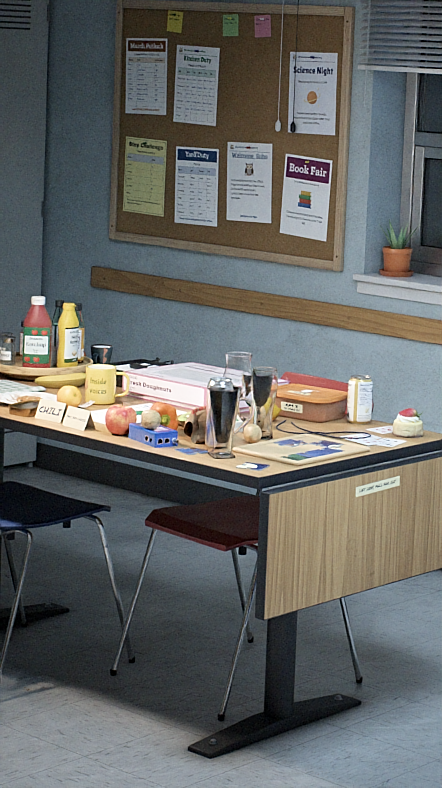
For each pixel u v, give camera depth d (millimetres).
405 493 4922
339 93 6795
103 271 7584
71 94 7666
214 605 6108
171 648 5661
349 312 6818
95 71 7574
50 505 5419
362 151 6763
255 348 7128
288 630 4997
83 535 6877
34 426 5016
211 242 7217
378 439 5033
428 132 6828
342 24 6769
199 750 4834
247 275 7133
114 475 7626
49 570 6414
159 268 7414
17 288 7717
